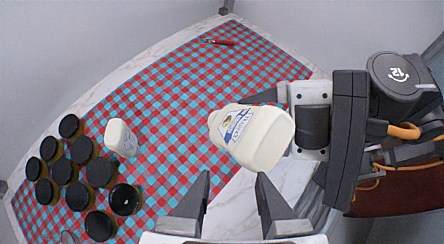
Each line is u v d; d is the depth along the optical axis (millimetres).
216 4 746
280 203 107
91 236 293
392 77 97
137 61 599
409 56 93
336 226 1104
